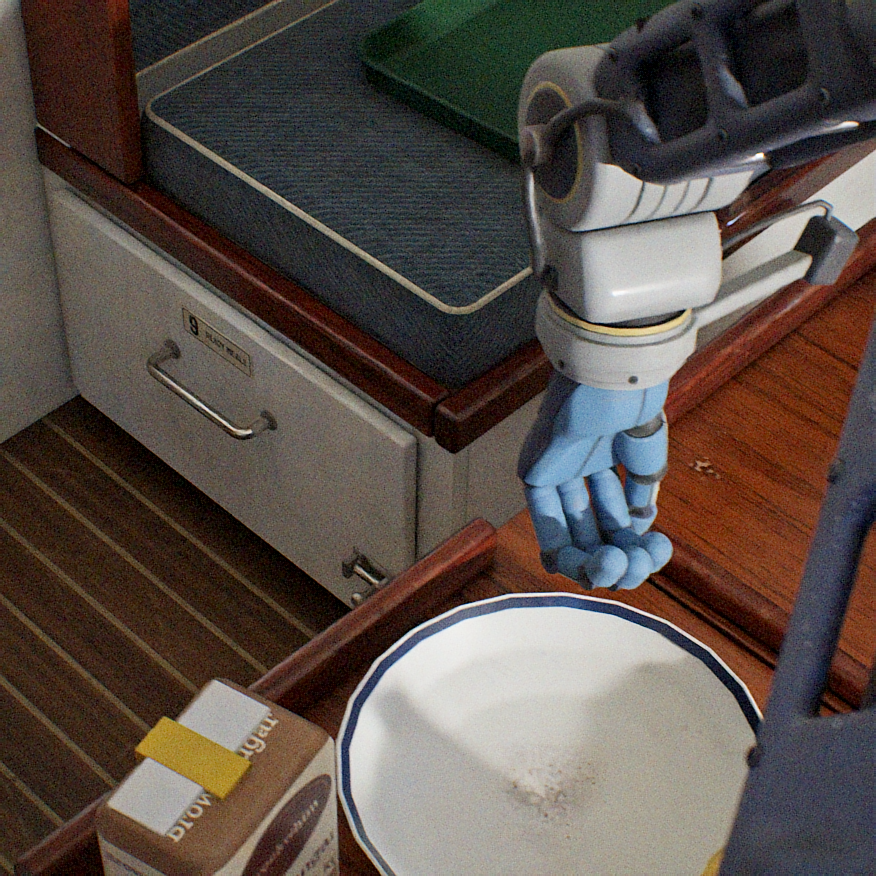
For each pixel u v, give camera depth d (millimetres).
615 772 1046
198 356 1980
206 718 886
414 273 1754
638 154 730
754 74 665
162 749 873
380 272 1767
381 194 1827
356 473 1873
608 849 1013
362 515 1906
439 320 1735
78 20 1849
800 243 841
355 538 1940
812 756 406
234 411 1985
